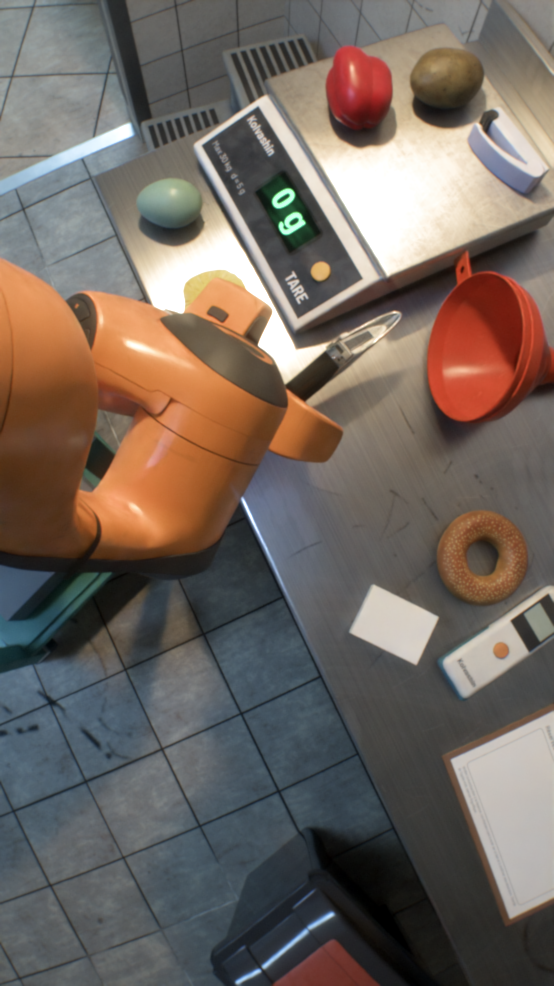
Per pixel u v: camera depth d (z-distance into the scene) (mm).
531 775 717
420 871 704
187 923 1493
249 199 784
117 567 435
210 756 1561
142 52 1480
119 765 1556
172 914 1497
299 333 801
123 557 434
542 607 727
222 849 1525
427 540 763
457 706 734
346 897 1099
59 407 267
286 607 1618
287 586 755
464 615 750
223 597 1621
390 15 1114
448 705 734
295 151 764
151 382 456
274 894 1215
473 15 903
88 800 1541
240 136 787
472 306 759
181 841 1527
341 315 805
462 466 777
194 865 1518
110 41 1502
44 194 1789
